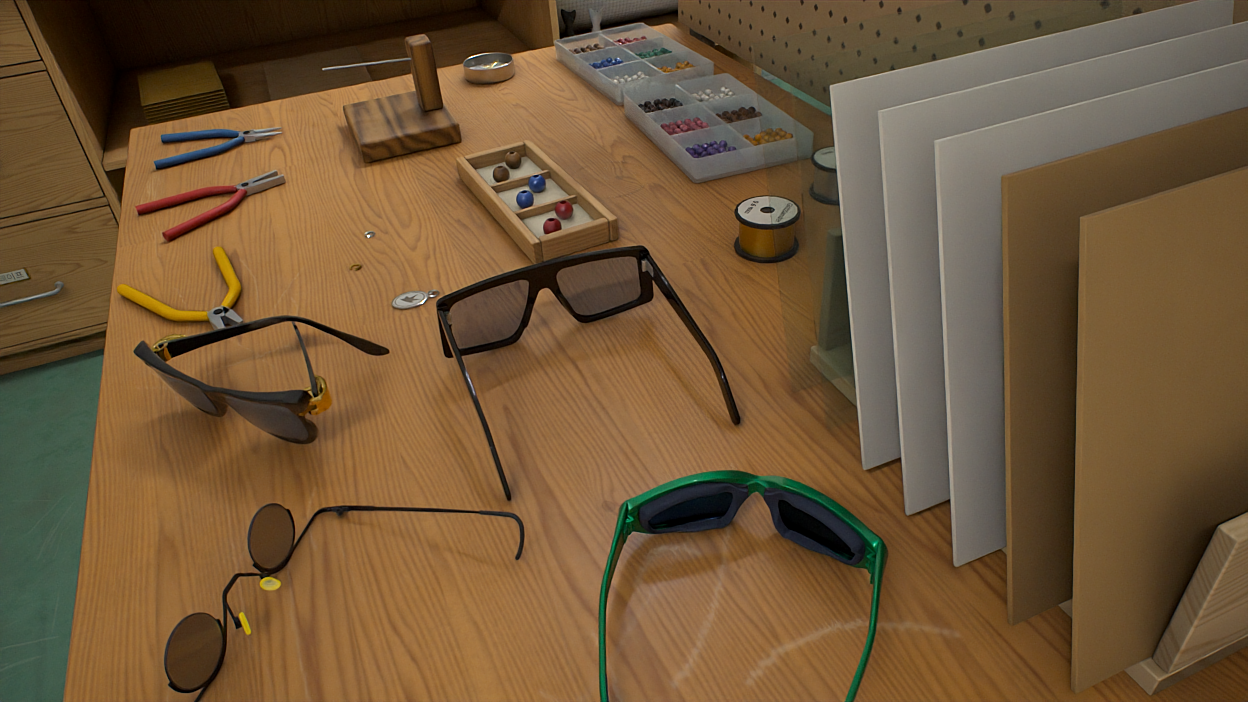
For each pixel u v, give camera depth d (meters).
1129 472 0.327
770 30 0.952
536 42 2.300
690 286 0.643
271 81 2.219
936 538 0.440
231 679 0.402
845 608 0.411
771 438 0.507
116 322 0.656
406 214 0.767
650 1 2.413
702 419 0.524
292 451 0.526
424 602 0.429
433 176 0.827
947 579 0.420
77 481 1.790
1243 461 0.350
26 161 1.857
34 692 1.396
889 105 0.406
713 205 0.743
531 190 0.768
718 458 0.497
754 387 0.545
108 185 1.944
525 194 0.737
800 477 0.481
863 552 0.408
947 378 0.375
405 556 0.454
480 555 0.451
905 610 0.407
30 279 1.985
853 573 0.426
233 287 0.669
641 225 0.723
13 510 1.734
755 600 0.418
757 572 0.431
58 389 2.051
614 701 0.380
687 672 0.389
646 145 0.852
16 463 1.847
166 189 0.844
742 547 0.444
